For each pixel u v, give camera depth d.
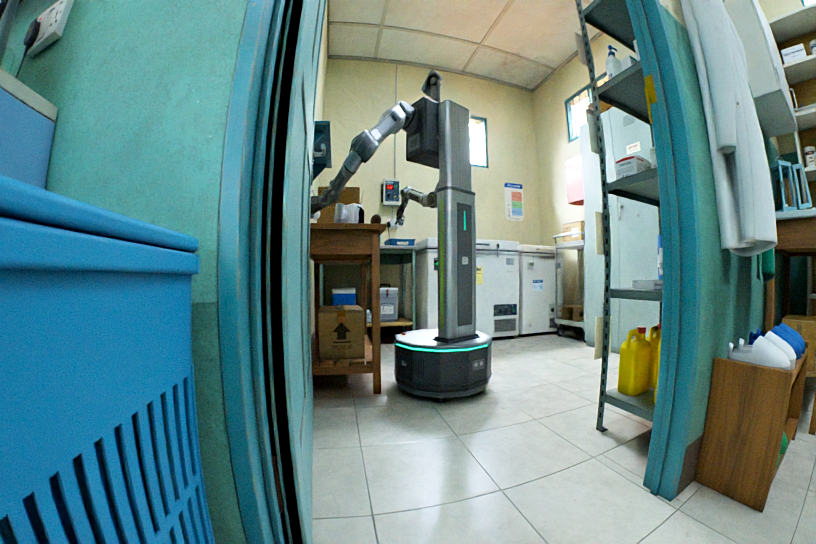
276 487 0.508
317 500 0.834
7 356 0.054
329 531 0.711
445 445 1.205
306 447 0.807
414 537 0.712
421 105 1.747
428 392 1.640
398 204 3.689
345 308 1.931
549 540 0.654
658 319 1.997
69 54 0.257
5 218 0.051
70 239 0.110
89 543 0.094
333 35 3.165
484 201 4.082
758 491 0.437
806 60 0.569
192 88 0.353
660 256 1.186
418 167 3.851
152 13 0.318
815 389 0.732
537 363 2.361
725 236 0.654
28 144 0.195
